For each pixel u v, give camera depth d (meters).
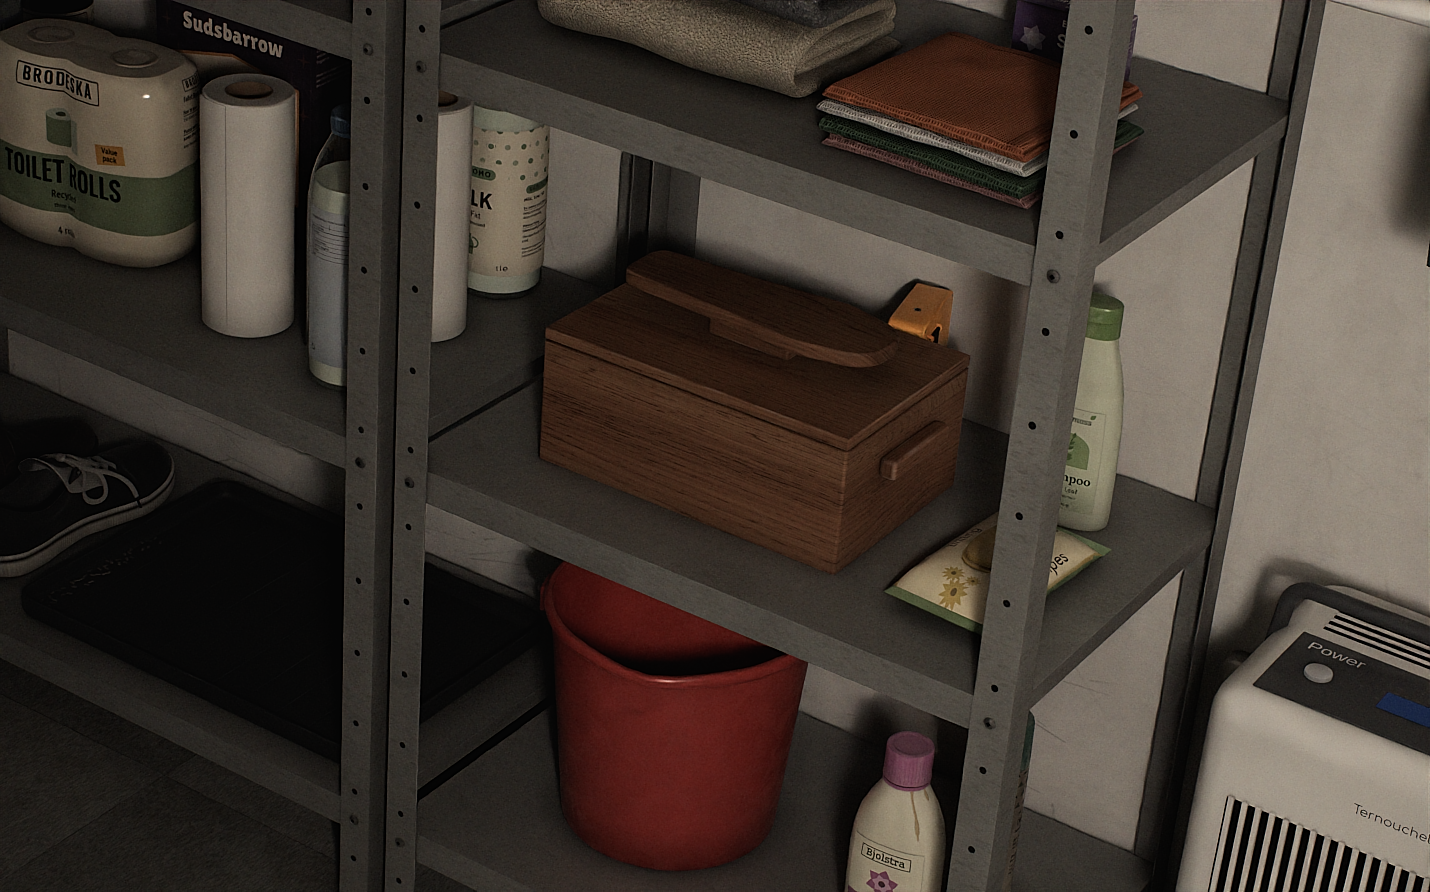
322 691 2.826
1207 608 2.535
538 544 2.423
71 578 2.968
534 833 2.658
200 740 2.771
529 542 2.428
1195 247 2.452
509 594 3.018
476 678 2.853
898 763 2.421
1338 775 2.186
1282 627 2.312
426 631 2.934
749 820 2.622
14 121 2.745
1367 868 2.198
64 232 2.783
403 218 2.368
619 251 2.780
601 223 2.806
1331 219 2.372
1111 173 2.171
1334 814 2.201
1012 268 2.061
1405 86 2.294
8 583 2.963
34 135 2.740
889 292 2.646
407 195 2.356
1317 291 2.403
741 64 2.245
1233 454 2.457
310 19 2.349
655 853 2.607
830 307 2.426
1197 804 2.276
